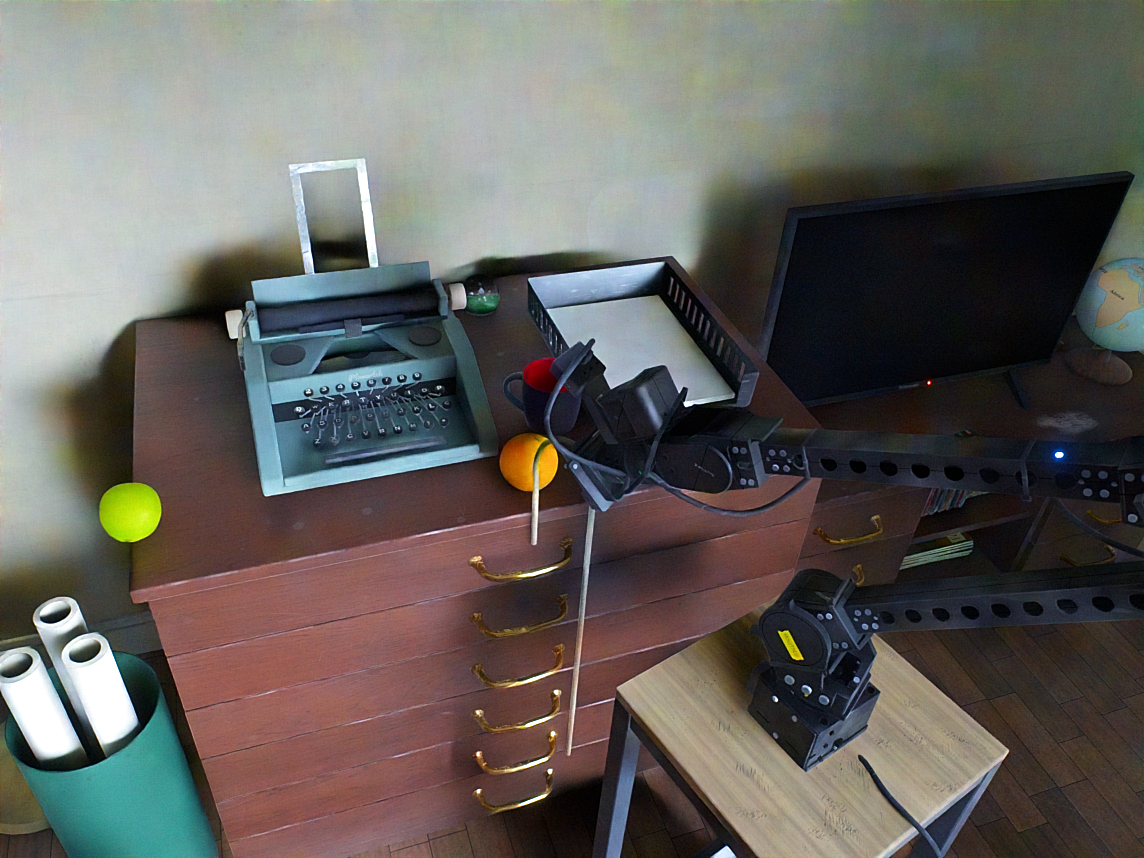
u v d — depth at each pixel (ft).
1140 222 7.106
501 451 4.234
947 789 3.168
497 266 5.511
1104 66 6.073
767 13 5.092
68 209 4.537
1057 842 5.665
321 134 4.711
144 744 4.238
